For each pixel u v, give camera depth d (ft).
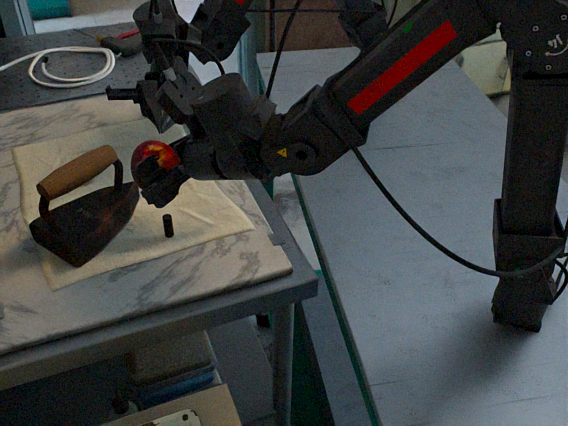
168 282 2.476
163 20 2.693
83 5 12.799
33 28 7.132
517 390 2.092
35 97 3.731
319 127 1.904
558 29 1.524
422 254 2.625
